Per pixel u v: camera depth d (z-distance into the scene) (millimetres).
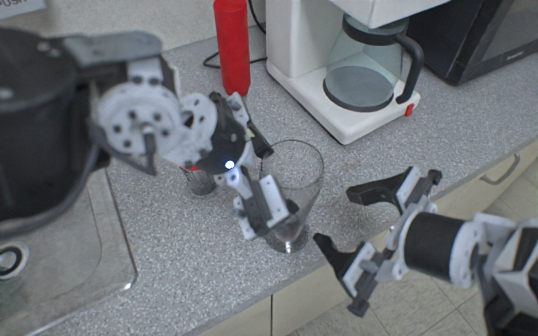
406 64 769
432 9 677
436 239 267
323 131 635
